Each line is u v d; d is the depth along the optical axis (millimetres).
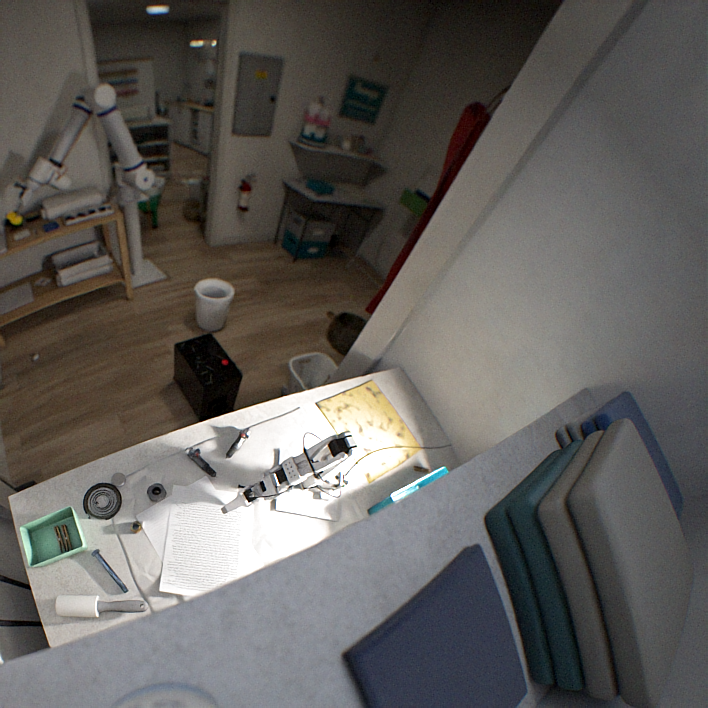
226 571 733
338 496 714
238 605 236
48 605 725
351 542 245
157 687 211
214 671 224
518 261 327
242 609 236
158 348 2023
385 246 2059
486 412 627
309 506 759
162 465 804
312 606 234
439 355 710
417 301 653
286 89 930
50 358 2040
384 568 239
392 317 778
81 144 1177
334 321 1856
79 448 1841
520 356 448
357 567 240
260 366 1967
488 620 197
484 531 242
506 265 361
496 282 411
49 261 2034
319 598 235
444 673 189
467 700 180
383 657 198
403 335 810
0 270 1911
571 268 227
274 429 823
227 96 988
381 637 202
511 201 257
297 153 1469
